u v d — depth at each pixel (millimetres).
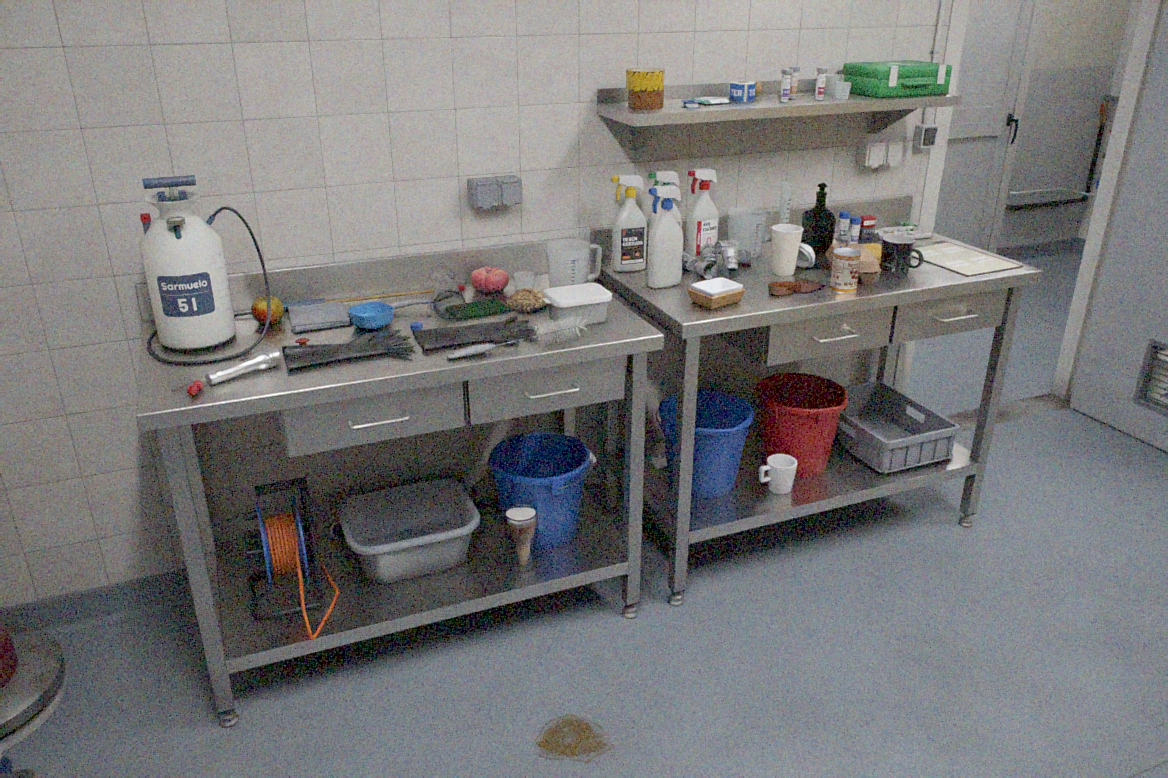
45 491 2432
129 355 2382
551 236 2711
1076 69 5475
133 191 2239
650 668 2453
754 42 2722
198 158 2266
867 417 3265
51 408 2358
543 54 2495
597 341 2231
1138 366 3594
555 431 2980
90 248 2251
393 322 2349
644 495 2786
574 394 2276
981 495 3266
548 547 2603
